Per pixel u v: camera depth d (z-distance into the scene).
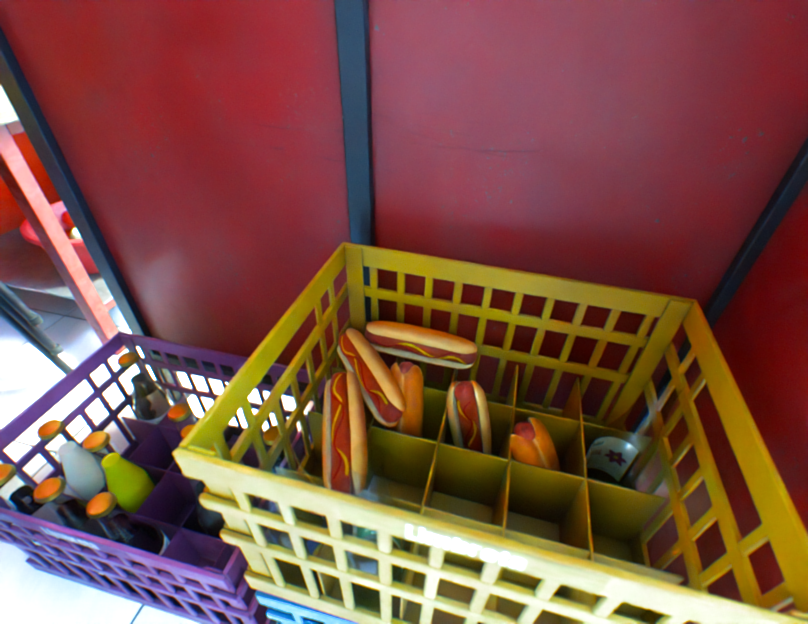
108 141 0.558
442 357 0.520
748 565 0.289
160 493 0.663
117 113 0.529
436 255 0.547
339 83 0.445
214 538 0.597
